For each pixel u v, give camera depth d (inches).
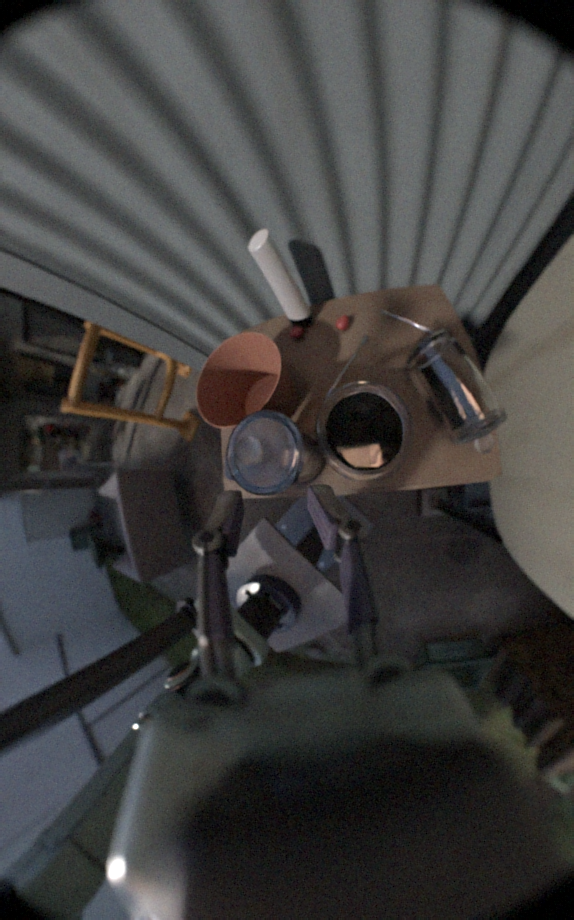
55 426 135.19
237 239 5.55
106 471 115.64
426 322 7.15
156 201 2.52
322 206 3.67
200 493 58.80
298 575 14.98
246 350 9.48
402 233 4.16
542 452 4.05
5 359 34.83
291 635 15.07
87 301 5.99
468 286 5.69
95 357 71.79
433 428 7.67
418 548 30.69
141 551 33.36
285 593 14.06
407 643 28.23
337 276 8.23
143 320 9.81
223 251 6.41
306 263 7.37
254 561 17.04
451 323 6.32
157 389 74.95
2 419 57.20
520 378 4.78
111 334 33.81
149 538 36.24
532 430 4.65
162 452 70.06
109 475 110.68
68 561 102.87
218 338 14.70
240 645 9.07
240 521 3.57
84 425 163.05
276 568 15.96
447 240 3.32
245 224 4.76
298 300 8.38
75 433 178.60
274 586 14.45
